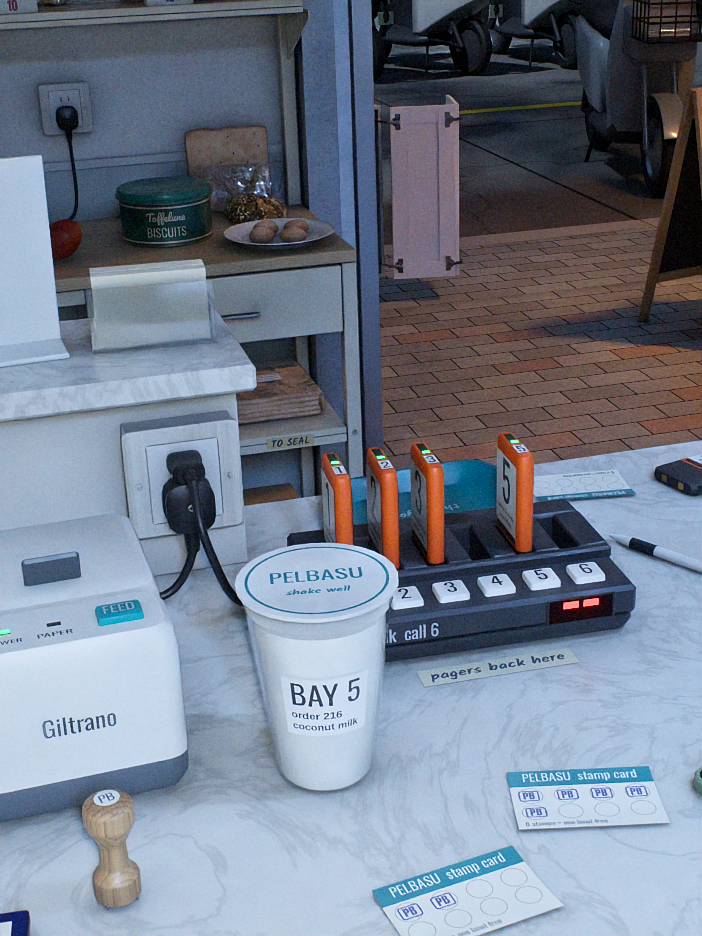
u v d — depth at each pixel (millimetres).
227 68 2465
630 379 4119
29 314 1042
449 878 737
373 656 779
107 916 721
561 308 4818
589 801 795
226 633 990
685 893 722
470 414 3893
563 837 768
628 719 873
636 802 793
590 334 4535
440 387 4109
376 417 2890
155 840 777
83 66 2398
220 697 912
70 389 967
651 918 706
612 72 6465
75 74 2399
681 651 947
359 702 785
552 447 3649
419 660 947
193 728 880
